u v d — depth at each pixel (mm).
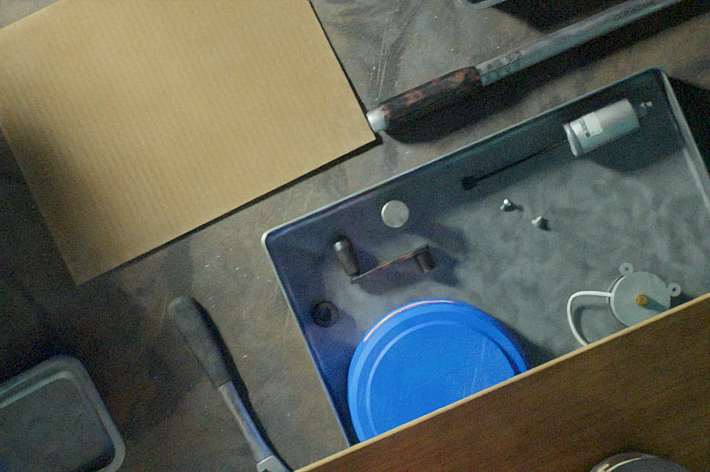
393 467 1232
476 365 1814
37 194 1983
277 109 1987
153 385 1982
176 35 1988
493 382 1813
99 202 1983
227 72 1988
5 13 1992
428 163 1943
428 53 1992
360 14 1993
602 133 1950
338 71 1987
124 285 1985
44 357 1982
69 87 1987
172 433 1980
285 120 1986
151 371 1982
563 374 1234
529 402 1233
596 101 1987
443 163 1984
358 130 1983
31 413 1977
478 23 1992
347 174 1988
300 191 1987
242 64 1988
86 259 1981
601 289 1982
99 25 1989
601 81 1991
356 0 1993
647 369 1234
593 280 1982
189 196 1984
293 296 1981
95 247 1981
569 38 1967
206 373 1970
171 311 1970
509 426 1233
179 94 1987
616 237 1983
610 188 1985
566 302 1981
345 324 1981
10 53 1988
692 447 1232
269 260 1941
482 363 1814
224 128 1986
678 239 1983
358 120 1984
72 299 1984
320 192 1987
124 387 1982
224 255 1986
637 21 1993
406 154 1989
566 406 1233
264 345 1983
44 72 1988
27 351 1983
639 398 1233
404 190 1985
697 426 1233
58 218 1982
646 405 1233
